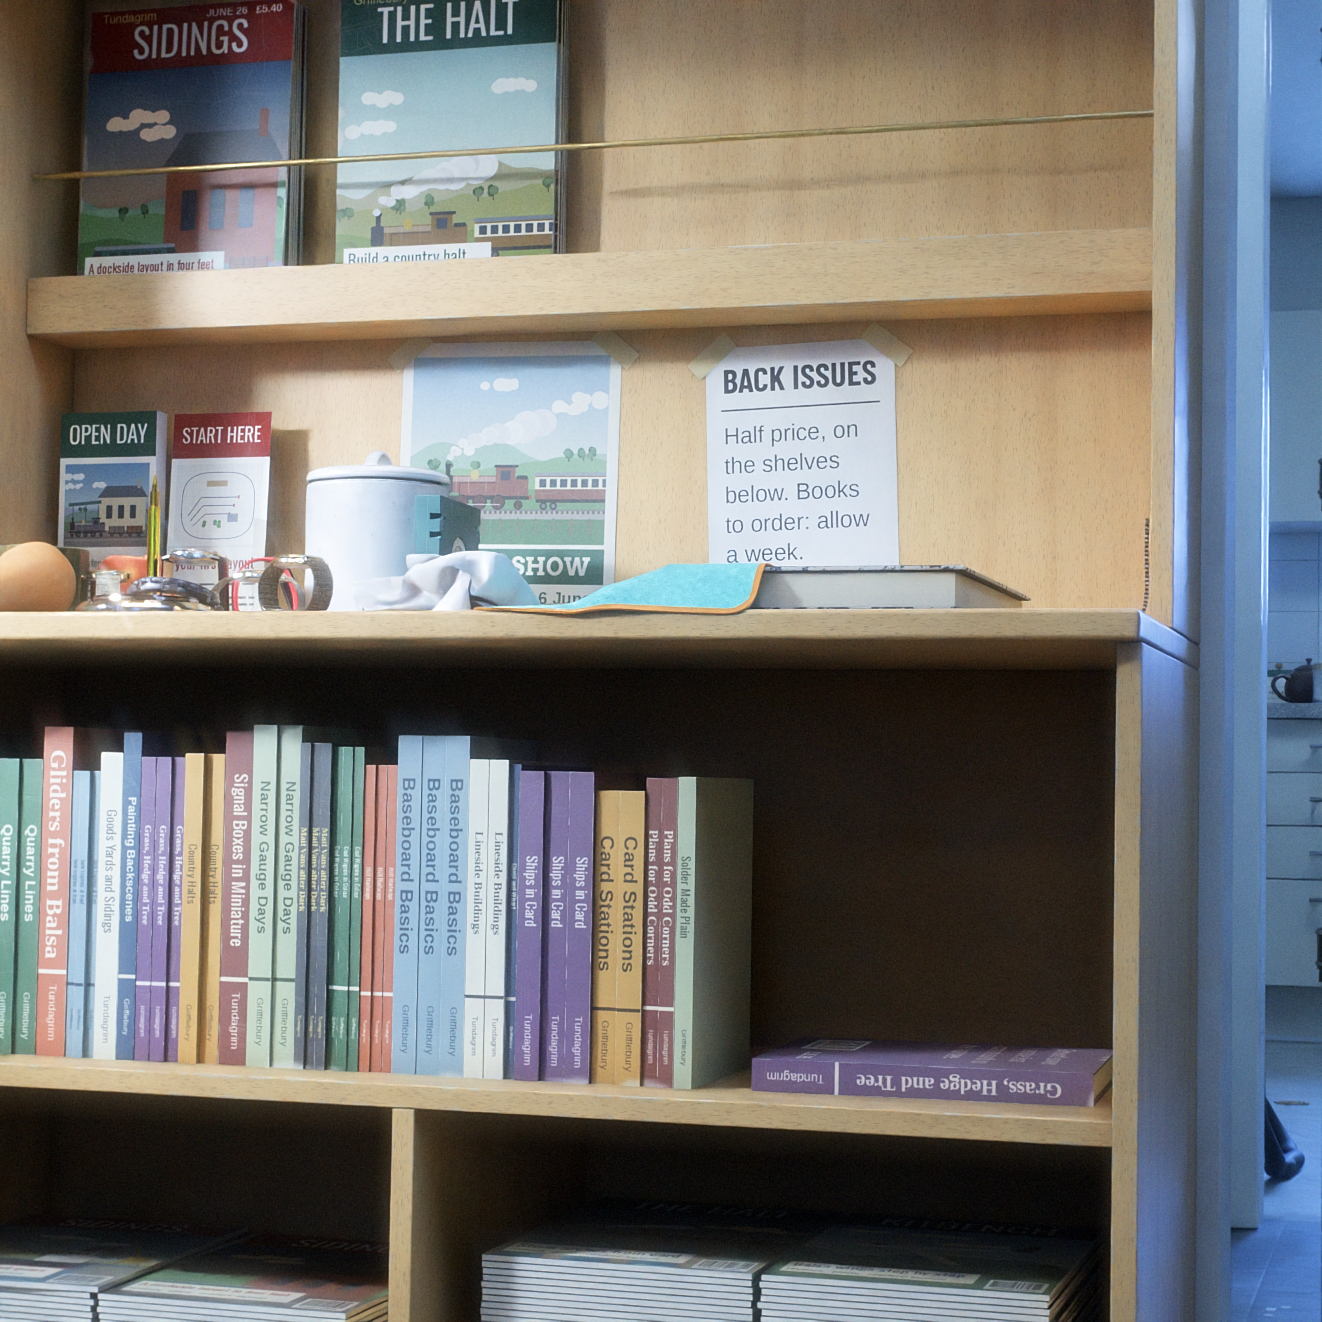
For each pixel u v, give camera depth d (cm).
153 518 223.8
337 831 201.8
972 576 187.8
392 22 237.1
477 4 234.8
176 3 247.7
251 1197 239.2
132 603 201.4
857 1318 187.1
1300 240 763.8
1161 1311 190.2
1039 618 177.8
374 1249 224.5
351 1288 207.0
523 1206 214.8
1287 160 720.1
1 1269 209.9
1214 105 219.9
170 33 243.5
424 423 238.1
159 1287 206.1
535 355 235.3
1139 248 211.4
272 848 203.0
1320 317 730.5
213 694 242.9
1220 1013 216.0
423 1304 194.0
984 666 216.1
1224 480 218.1
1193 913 212.6
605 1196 229.5
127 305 237.7
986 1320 184.4
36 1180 242.8
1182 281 202.8
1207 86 220.2
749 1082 197.5
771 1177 225.3
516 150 227.8
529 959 196.4
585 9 235.7
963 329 224.2
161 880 205.6
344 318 231.4
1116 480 219.8
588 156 234.9
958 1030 221.3
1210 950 216.5
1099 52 222.0
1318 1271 359.5
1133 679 177.7
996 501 222.6
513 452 235.4
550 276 226.0
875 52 227.7
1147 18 221.0
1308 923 696.9
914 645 187.0
